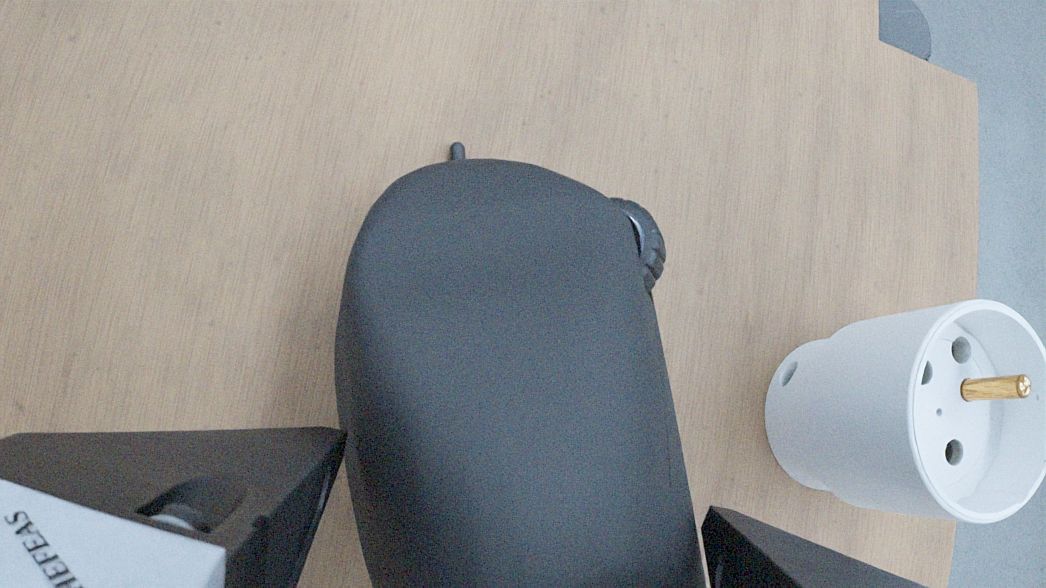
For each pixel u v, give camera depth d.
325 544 0.156
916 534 0.191
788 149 0.197
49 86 0.155
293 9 0.171
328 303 0.164
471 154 0.176
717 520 0.124
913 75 0.213
